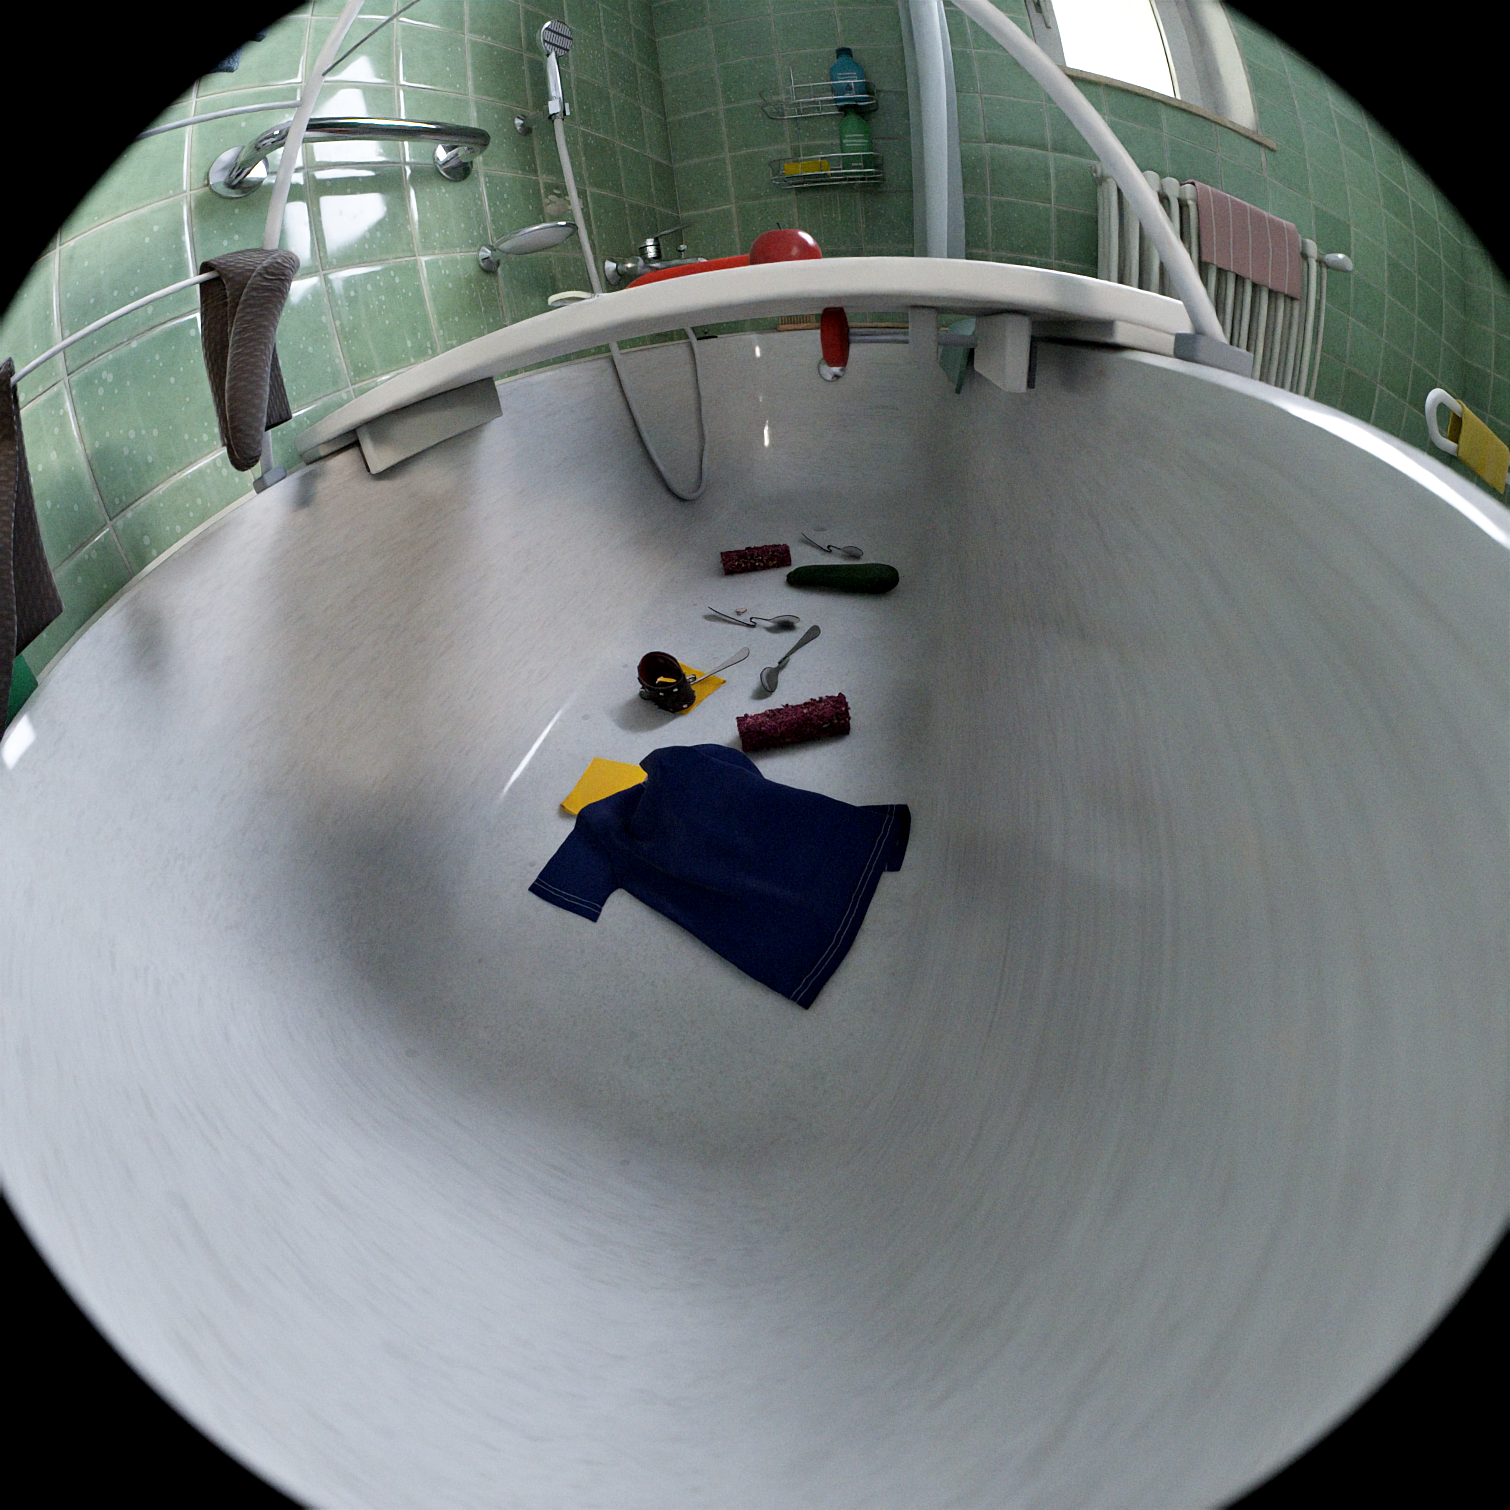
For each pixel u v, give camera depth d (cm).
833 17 32.8
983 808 37.1
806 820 50.4
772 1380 7.8
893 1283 10.9
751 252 30.6
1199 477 11.0
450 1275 11.5
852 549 94.0
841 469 114.9
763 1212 22.9
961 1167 14.4
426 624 47.8
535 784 59.6
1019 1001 18.7
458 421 43.0
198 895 21.9
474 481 50.5
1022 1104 13.4
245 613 27.4
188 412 19.3
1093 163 49.5
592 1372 8.3
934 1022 29.4
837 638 76.2
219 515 26.5
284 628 31.5
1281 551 7.3
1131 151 42.2
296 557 31.5
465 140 24.9
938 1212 13.1
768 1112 32.4
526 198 44.7
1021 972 20.0
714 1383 8.2
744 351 101.1
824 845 49.7
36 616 7.8
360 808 40.2
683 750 47.3
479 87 23.1
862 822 49.6
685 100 57.5
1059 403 26.4
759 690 69.2
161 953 16.5
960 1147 15.8
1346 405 59.0
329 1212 11.1
